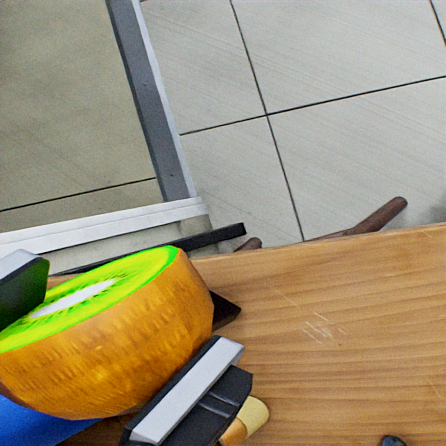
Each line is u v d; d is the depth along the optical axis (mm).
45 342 130
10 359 133
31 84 1450
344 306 442
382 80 1126
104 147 1395
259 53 1212
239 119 1254
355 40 1132
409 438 438
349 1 1122
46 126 1451
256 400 477
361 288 434
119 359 133
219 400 133
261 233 1279
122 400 139
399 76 1113
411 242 415
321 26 1153
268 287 463
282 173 1238
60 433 462
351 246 432
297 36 1175
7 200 1539
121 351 133
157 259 157
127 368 134
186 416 127
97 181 1419
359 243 429
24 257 153
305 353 460
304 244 449
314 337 455
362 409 449
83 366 132
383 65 1120
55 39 1401
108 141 1388
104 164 1403
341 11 1132
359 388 447
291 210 1244
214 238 1186
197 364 135
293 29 1176
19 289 152
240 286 472
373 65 1128
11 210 1540
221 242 1319
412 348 426
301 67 1183
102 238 1032
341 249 435
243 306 474
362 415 450
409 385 432
